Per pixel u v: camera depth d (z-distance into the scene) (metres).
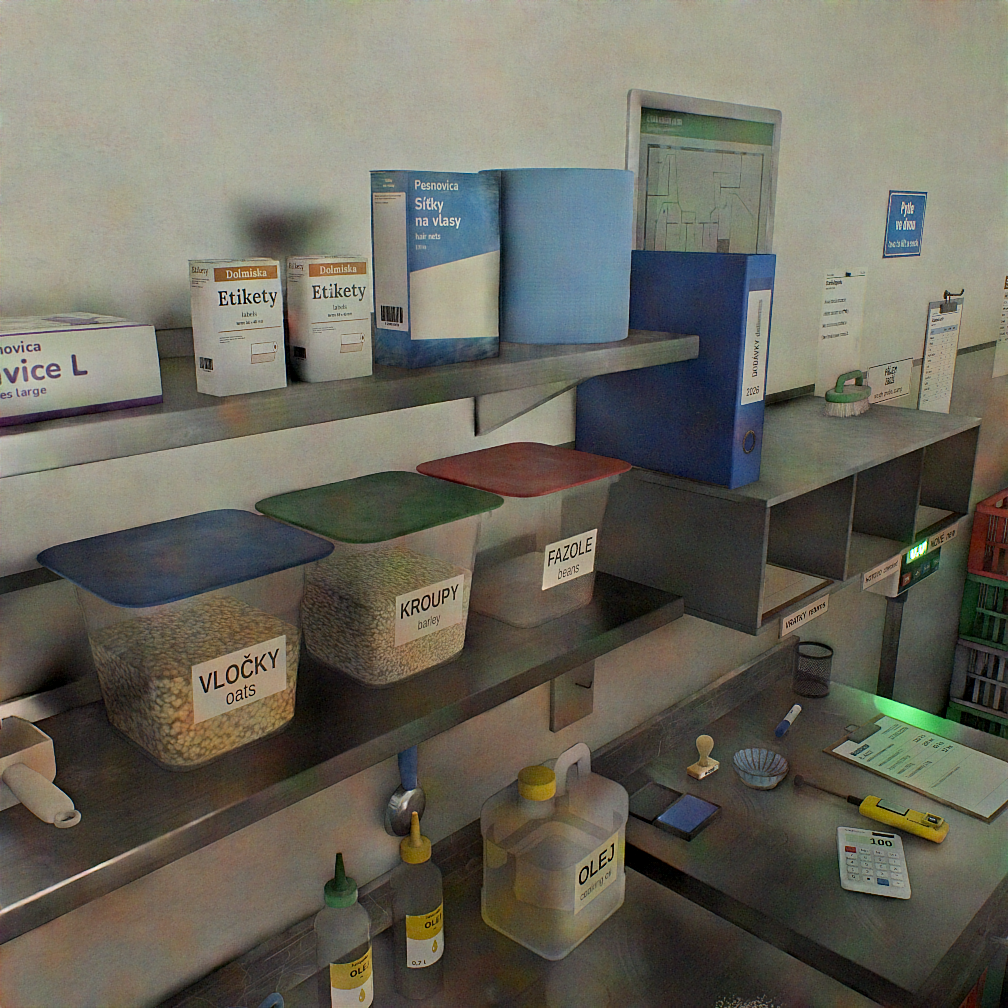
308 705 1.076
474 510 1.102
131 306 1.043
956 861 1.609
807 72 1.908
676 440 1.445
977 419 1.887
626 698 1.874
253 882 1.311
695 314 1.382
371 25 1.188
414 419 1.358
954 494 1.954
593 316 1.188
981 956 1.573
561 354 1.108
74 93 0.962
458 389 0.997
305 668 1.163
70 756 0.973
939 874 1.577
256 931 1.331
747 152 1.805
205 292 0.824
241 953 1.319
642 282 1.433
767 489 1.399
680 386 1.422
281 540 1.001
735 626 1.423
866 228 2.209
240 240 1.119
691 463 1.434
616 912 1.488
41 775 0.868
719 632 2.082
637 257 1.431
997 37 2.525
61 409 0.749
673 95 1.614
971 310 2.757
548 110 1.428
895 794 1.794
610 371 1.168
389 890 1.440
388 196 0.967
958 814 1.735
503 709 1.617
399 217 0.961
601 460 1.328
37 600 1.032
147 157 1.025
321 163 1.175
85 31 0.959
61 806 0.826
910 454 1.732
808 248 2.041
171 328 1.080
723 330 1.356
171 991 1.250
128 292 1.038
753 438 1.415
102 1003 1.181
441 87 1.281
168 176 1.045
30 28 0.924
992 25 2.488
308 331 0.898
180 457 1.117
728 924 1.464
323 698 1.091
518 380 1.058
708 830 1.687
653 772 1.862
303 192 1.165
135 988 1.210
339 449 1.275
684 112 1.649
